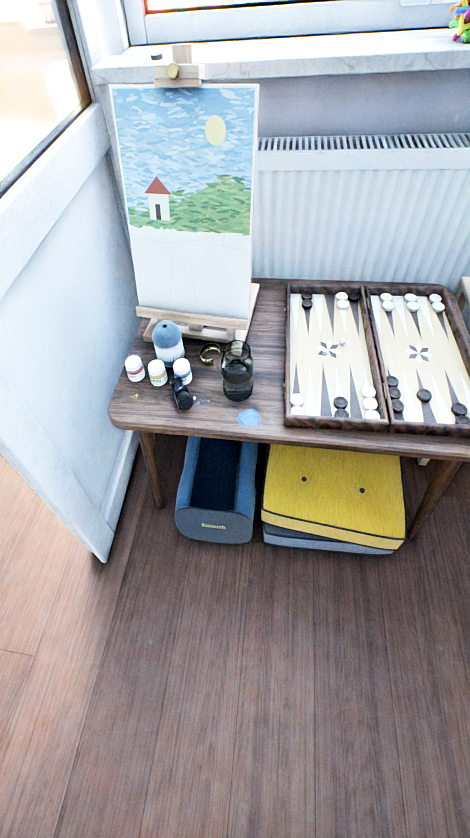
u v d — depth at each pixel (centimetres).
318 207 100.5
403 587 101.9
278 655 94.6
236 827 77.4
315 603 101.0
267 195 99.8
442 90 88.4
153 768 83.6
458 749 82.2
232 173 71.8
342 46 82.5
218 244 80.0
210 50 88.7
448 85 87.6
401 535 93.8
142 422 81.6
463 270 106.6
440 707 86.6
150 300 92.0
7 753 86.8
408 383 82.3
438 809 77.1
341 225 103.1
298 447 108.9
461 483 118.4
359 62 78.5
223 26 92.1
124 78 86.6
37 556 113.5
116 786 82.3
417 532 105.0
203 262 83.1
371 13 86.8
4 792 82.9
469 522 111.0
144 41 96.5
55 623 102.3
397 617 97.8
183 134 70.4
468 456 72.1
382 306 97.3
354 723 85.9
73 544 114.9
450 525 110.9
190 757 84.3
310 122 96.8
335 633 96.6
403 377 83.4
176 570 108.4
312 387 83.4
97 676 94.5
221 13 90.5
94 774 83.7
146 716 89.1
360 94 91.2
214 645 96.8
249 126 66.9
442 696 87.7
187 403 79.6
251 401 83.1
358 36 87.2
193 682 92.4
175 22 92.9
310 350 90.3
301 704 88.5
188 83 64.4
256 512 117.1
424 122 93.3
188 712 89.0
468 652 92.4
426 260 106.4
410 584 102.2
